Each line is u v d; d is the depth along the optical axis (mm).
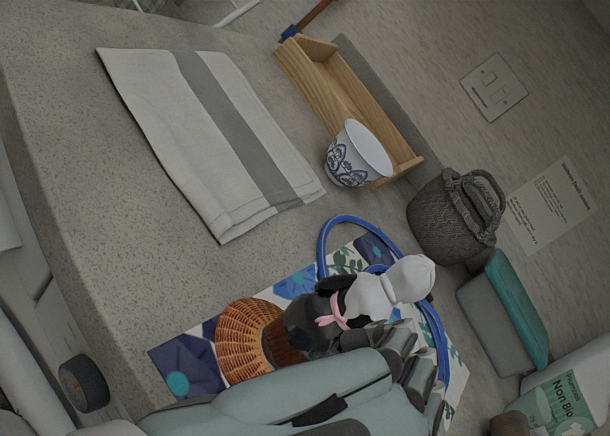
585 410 526
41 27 301
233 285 313
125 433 71
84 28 342
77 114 288
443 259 606
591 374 519
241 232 341
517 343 680
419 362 125
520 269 681
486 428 465
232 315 285
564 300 647
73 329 314
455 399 447
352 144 474
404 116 722
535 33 601
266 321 296
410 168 646
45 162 247
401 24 712
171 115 361
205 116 398
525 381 613
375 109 711
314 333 246
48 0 323
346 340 141
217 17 897
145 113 332
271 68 585
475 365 536
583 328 633
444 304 565
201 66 444
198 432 78
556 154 622
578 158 604
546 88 611
